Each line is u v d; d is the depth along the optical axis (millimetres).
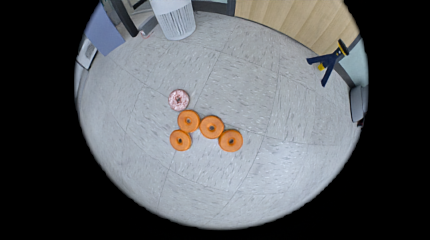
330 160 224
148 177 237
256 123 372
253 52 501
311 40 476
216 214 164
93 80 415
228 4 541
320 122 355
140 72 447
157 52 497
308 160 277
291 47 540
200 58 478
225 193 243
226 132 328
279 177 263
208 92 416
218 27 572
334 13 181
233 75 448
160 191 208
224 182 271
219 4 567
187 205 188
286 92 422
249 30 571
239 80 439
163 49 504
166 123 361
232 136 321
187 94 393
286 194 197
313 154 286
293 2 333
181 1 327
